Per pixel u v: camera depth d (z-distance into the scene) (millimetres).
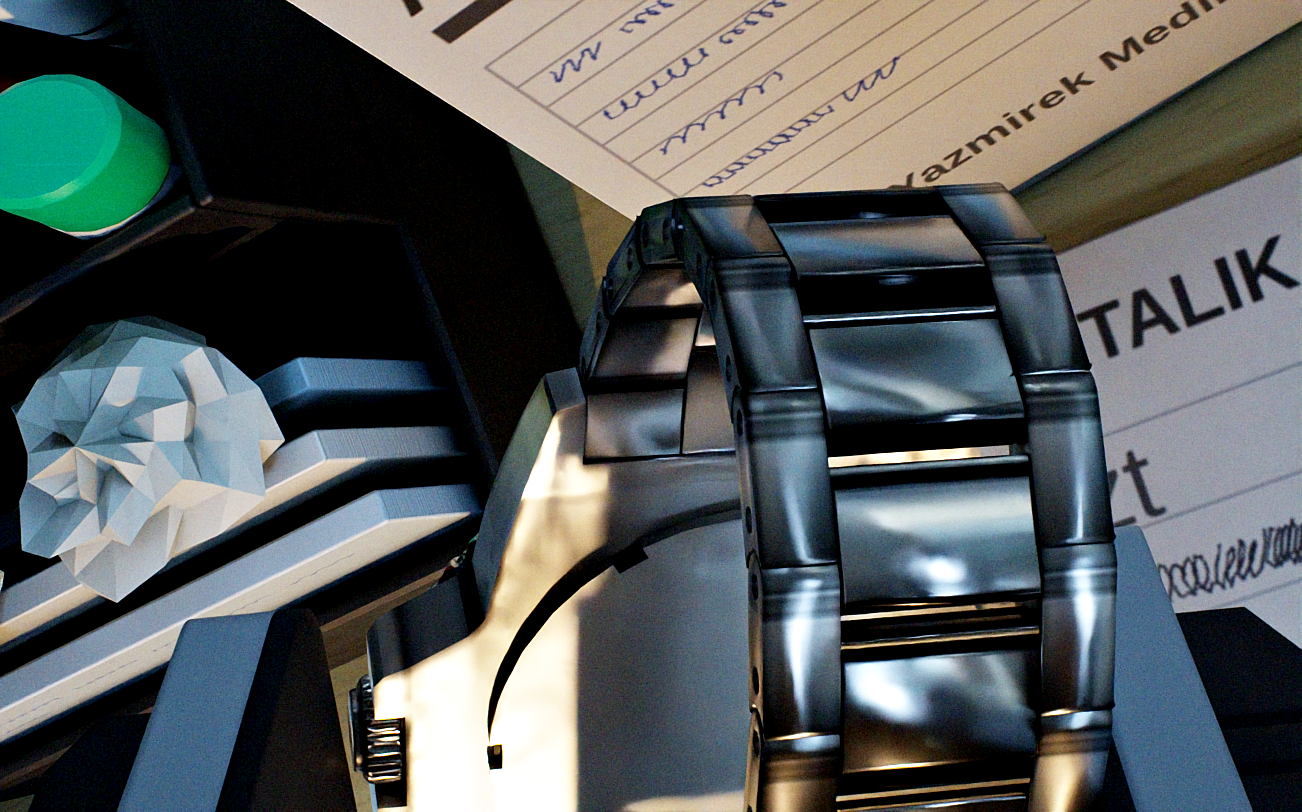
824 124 328
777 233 105
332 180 335
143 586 351
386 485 351
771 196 108
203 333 363
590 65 299
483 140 389
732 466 131
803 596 97
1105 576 99
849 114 328
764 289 101
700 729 139
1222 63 348
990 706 100
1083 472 100
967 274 103
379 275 372
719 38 303
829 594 97
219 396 310
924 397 99
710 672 137
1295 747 114
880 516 98
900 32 314
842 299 102
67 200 286
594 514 131
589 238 392
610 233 391
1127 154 356
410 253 349
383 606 354
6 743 385
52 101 284
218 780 114
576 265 393
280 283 354
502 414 352
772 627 97
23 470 401
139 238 308
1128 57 338
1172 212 347
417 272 349
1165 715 110
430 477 360
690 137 320
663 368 126
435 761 137
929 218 108
